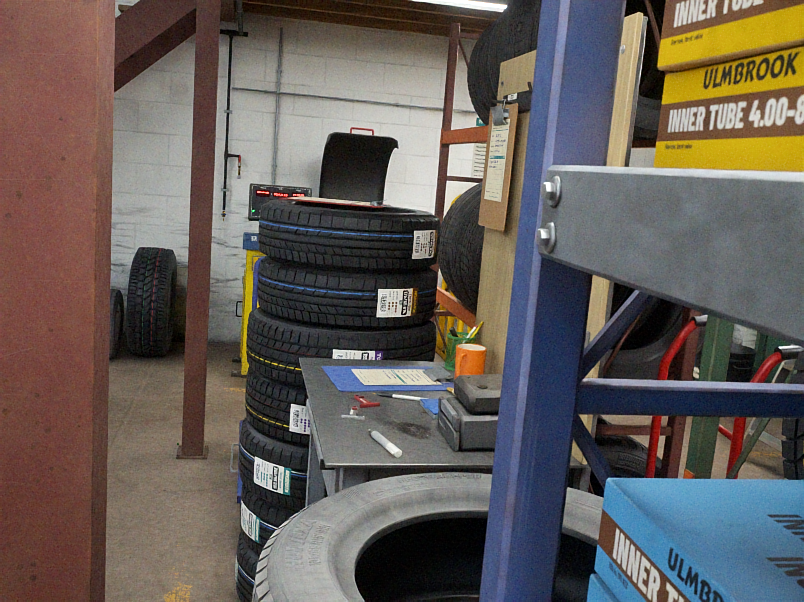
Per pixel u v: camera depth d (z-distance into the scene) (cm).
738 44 34.0
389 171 620.2
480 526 129.6
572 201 42.0
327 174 600.6
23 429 86.0
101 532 96.2
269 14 563.0
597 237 38.8
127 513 320.7
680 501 44.0
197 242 366.8
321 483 221.9
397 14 540.6
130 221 590.0
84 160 82.2
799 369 113.3
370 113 609.2
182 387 496.9
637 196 35.1
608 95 46.1
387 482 119.4
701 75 37.7
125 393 475.6
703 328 233.1
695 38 37.1
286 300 235.6
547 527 50.5
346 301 230.4
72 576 89.9
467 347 214.0
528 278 48.0
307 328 233.1
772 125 32.2
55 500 88.0
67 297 84.3
